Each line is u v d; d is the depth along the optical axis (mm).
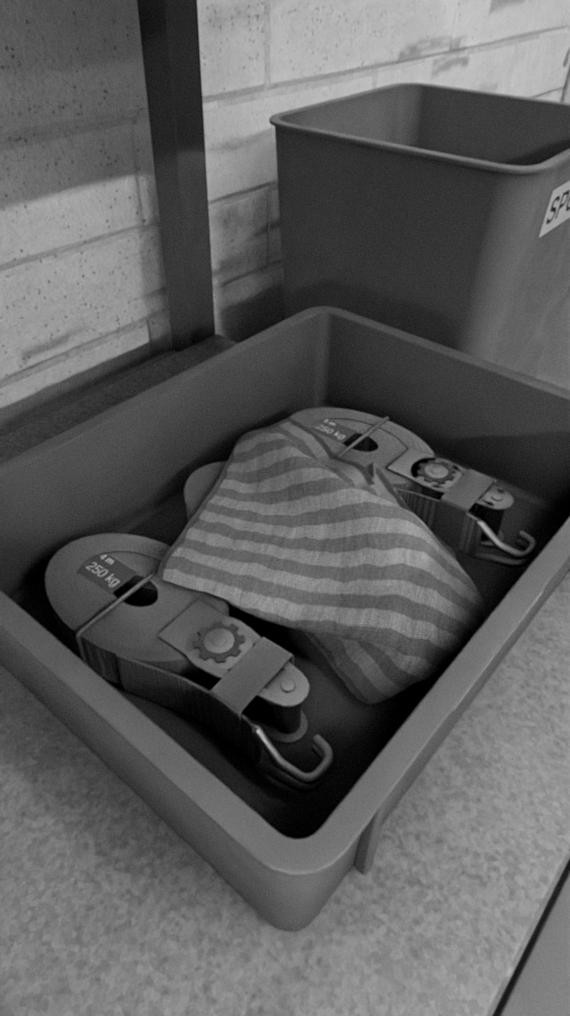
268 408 632
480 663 332
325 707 424
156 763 290
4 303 697
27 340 736
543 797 396
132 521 548
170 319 817
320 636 444
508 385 549
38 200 679
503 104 850
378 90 865
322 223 755
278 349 608
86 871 361
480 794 396
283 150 737
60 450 465
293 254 804
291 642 462
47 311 739
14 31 598
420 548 431
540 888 359
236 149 847
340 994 322
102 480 507
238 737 389
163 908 348
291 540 469
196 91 665
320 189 733
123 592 492
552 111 822
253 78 821
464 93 872
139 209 775
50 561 469
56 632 465
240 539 472
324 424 599
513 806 391
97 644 414
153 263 823
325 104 796
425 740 300
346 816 274
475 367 561
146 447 529
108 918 344
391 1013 317
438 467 545
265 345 591
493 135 874
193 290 775
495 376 553
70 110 665
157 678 403
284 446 507
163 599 441
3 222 661
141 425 515
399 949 336
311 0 839
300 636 466
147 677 407
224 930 341
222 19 753
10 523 458
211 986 323
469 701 426
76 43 643
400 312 754
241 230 914
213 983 324
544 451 556
